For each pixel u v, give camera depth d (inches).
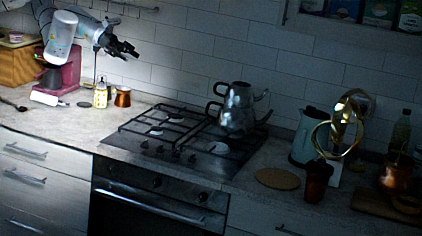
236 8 109.23
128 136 103.88
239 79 112.68
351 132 107.65
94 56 122.75
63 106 113.40
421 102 101.91
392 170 95.73
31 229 107.99
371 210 88.94
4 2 108.83
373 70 103.37
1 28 127.22
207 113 109.10
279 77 109.76
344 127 96.15
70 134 101.94
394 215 88.41
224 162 99.07
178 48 115.50
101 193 99.34
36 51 115.86
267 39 108.68
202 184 93.39
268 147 107.75
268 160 102.49
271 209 91.57
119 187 100.41
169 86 118.38
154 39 116.84
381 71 102.93
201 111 116.99
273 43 108.48
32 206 108.77
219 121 107.80
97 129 105.38
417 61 100.38
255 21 108.60
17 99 113.70
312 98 108.58
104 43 100.47
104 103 114.88
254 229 93.55
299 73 108.21
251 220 93.32
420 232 86.01
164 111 114.30
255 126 109.40
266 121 112.96
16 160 107.25
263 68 110.41
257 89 111.92
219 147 102.89
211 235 96.40
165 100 119.21
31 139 104.75
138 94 121.07
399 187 95.35
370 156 107.27
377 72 103.22
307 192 89.21
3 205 111.26
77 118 108.84
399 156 94.82
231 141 107.70
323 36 92.10
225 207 94.10
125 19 117.96
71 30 100.09
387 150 101.97
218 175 94.31
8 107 109.47
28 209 109.31
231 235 95.34
